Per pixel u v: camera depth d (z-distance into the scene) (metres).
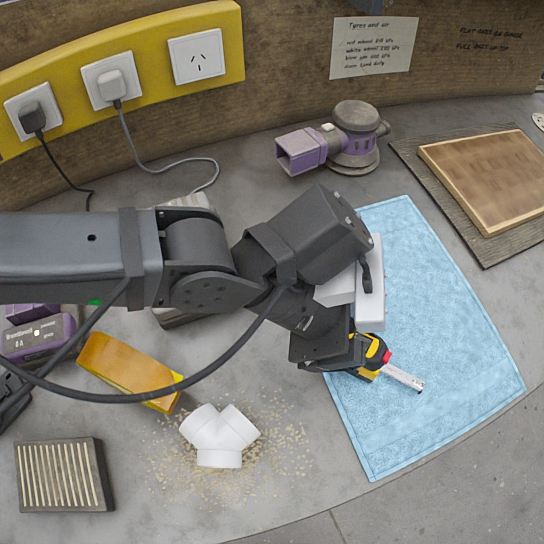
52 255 0.215
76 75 0.472
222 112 0.712
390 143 0.756
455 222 0.641
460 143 0.732
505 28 0.707
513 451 1.184
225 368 0.516
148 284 0.248
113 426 0.466
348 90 0.769
